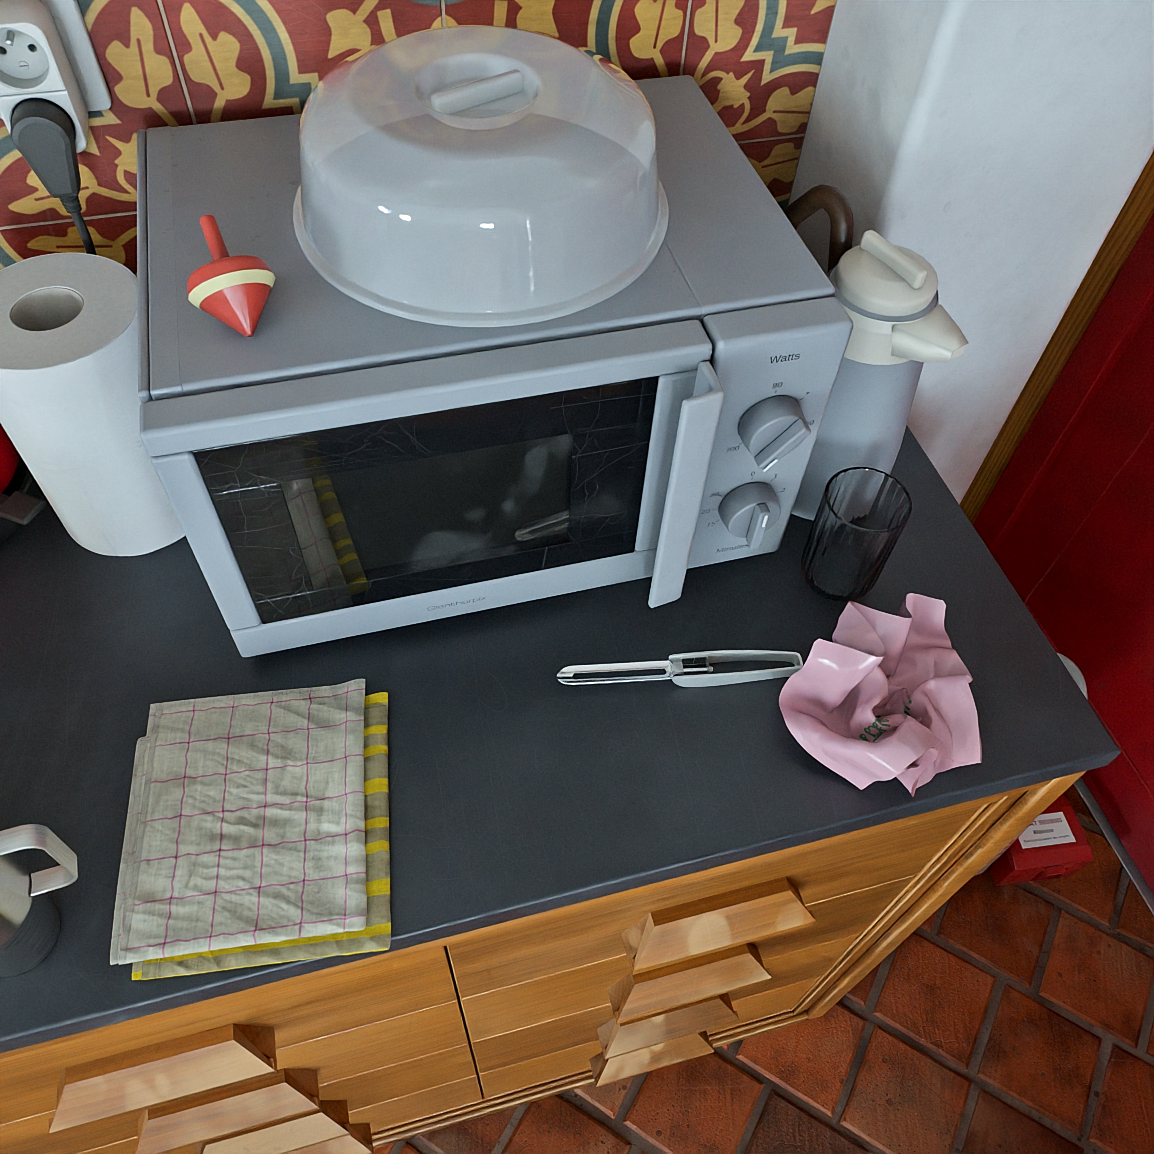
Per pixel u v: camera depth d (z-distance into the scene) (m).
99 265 0.704
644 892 0.723
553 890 0.646
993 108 0.743
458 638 0.763
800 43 0.827
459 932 0.649
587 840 0.668
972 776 0.707
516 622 0.773
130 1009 0.598
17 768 0.685
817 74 0.854
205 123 0.750
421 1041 0.947
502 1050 1.086
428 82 0.770
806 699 0.730
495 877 0.650
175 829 0.654
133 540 0.784
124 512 0.758
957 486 1.157
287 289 0.613
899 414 0.764
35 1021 0.588
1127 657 1.527
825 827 0.681
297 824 0.659
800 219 0.753
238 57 0.719
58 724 0.707
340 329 0.591
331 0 0.705
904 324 0.692
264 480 0.590
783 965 1.124
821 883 0.868
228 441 0.556
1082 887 1.579
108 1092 0.717
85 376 0.655
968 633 0.782
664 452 0.665
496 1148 1.336
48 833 0.538
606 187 0.693
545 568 0.740
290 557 0.652
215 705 0.716
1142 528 1.447
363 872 0.638
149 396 0.557
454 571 0.712
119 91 0.716
